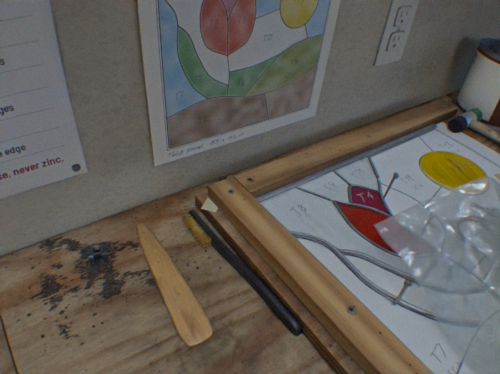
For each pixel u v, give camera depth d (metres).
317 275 0.378
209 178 0.539
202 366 0.339
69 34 0.327
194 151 0.486
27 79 0.323
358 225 0.459
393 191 0.521
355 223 0.461
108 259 0.412
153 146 0.443
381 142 0.594
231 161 0.545
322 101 0.590
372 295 0.389
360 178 0.531
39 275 0.396
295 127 0.588
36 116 0.346
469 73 0.733
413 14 0.592
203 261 0.427
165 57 0.388
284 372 0.341
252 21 0.425
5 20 0.286
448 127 0.675
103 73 0.365
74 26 0.325
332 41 0.526
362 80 0.620
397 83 0.690
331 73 0.564
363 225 0.460
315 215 0.466
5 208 0.384
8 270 0.396
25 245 0.424
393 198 0.510
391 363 0.316
